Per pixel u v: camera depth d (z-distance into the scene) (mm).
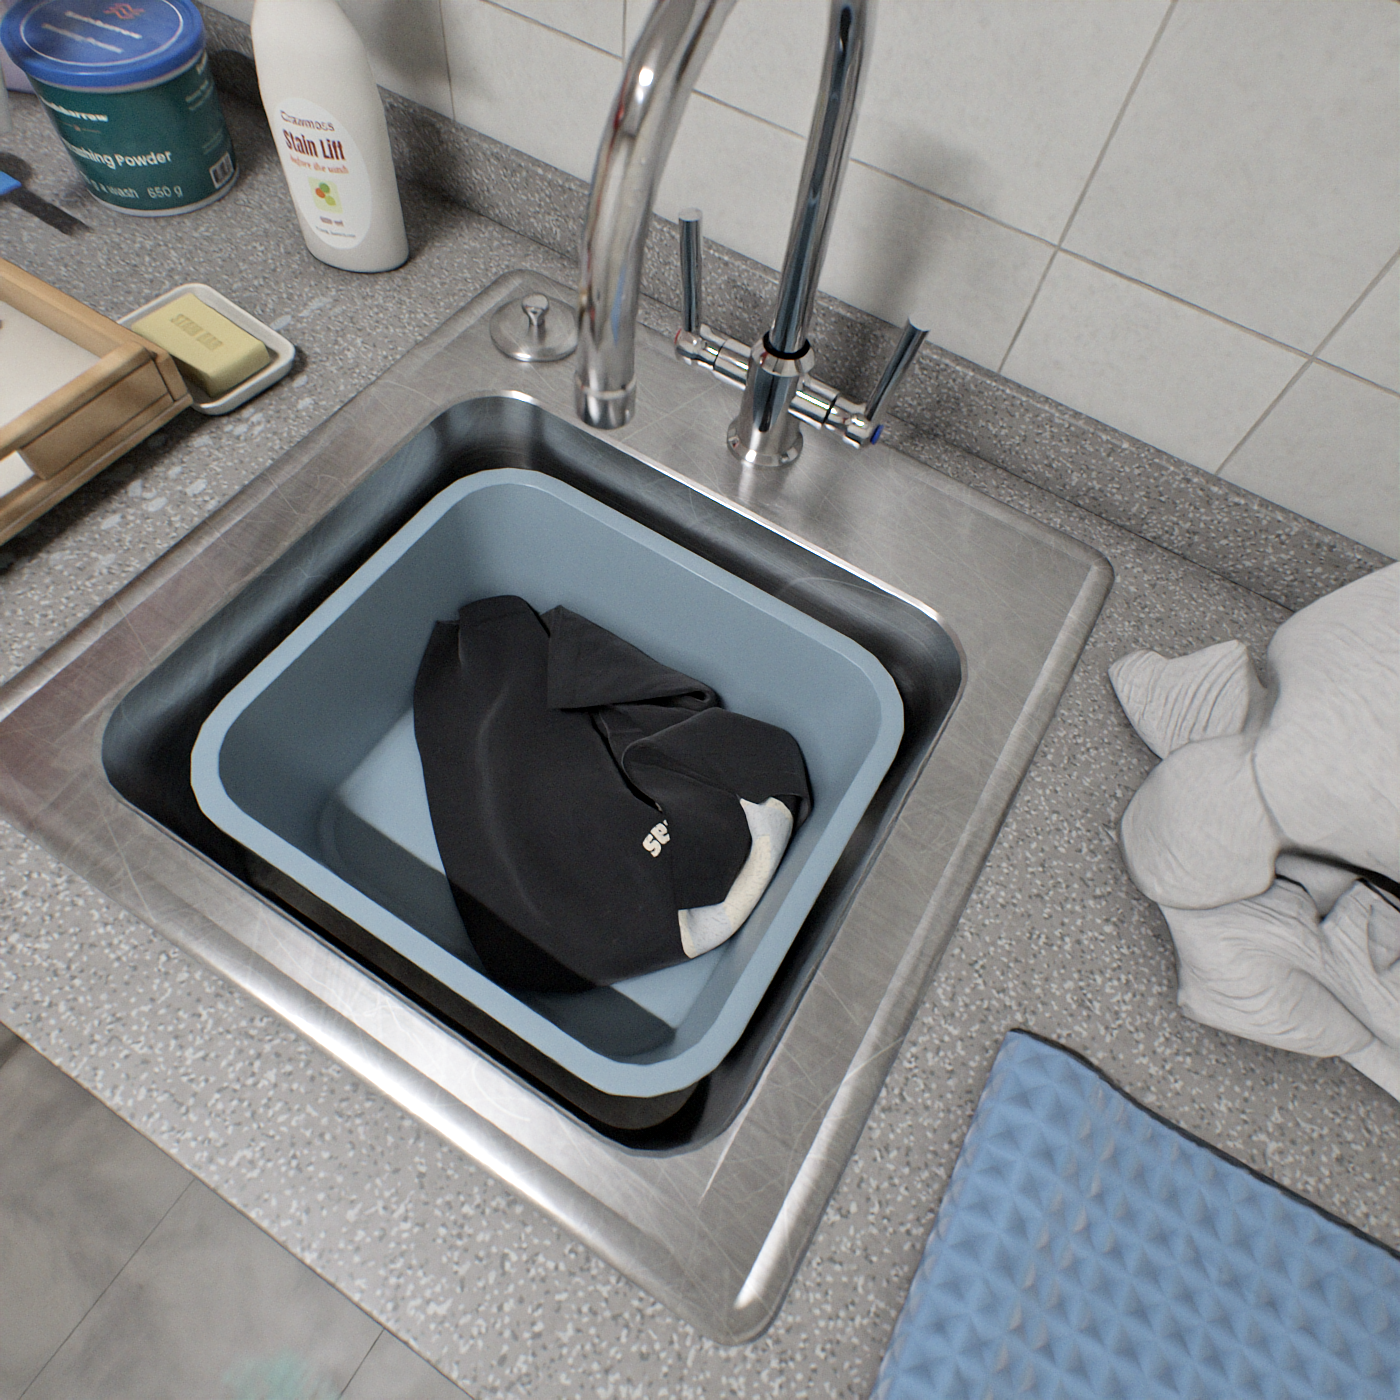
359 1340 1099
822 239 495
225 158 705
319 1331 1100
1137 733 542
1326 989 449
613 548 662
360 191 631
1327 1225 419
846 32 403
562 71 614
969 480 639
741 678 684
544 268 710
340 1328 1103
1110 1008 466
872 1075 436
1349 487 539
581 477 667
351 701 641
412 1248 389
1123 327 541
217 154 694
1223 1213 416
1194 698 513
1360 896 423
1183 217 483
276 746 593
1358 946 410
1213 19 419
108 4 648
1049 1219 397
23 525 521
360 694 646
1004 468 645
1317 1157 440
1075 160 491
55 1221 1130
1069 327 559
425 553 642
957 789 517
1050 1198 399
